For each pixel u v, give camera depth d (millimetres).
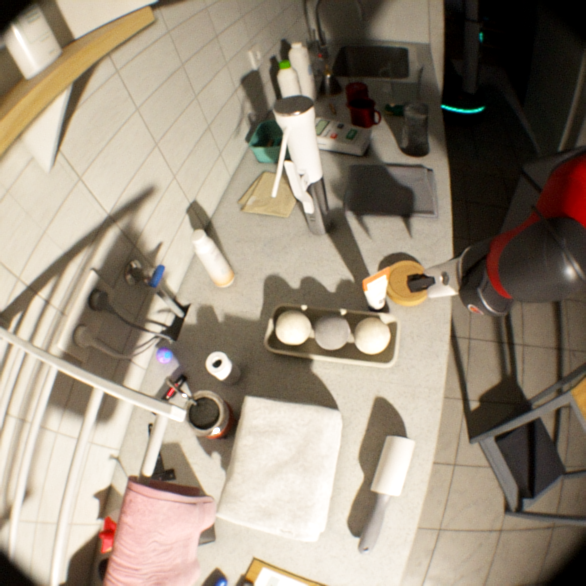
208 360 642
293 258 815
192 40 671
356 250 793
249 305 774
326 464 484
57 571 190
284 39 1186
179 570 253
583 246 258
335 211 864
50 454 458
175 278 817
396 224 809
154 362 747
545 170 1041
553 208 289
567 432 1154
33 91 178
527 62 2859
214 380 700
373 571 452
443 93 2147
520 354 1412
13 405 391
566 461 1086
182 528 262
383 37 1423
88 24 299
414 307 696
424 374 624
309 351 691
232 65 874
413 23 1292
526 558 907
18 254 396
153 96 612
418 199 829
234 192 974
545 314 1471
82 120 459
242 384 685
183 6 592
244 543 519
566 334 1387
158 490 233
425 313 685
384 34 1405
